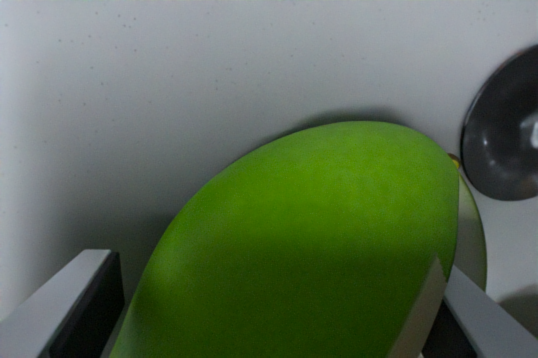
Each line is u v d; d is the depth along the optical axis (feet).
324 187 0.293
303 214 0.285
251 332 0.274
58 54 0.381
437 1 0.447
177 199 0.460
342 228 0.279
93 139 0.416
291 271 0.275
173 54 0.404
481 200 0.565
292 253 0.277
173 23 0.394
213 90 0.425
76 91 0.396
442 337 0.281
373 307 0.269
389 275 0.274
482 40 0.477
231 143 0.451
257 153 0.343
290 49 0.429
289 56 0.431
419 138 0.335
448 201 0.310
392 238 0.280
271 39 0.420
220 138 0.446
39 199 0.425
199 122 0.434
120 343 0.360
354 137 0.322
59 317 0.266
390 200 0.289
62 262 0.456
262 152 0.339
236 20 0.406
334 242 0.277
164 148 0.436
